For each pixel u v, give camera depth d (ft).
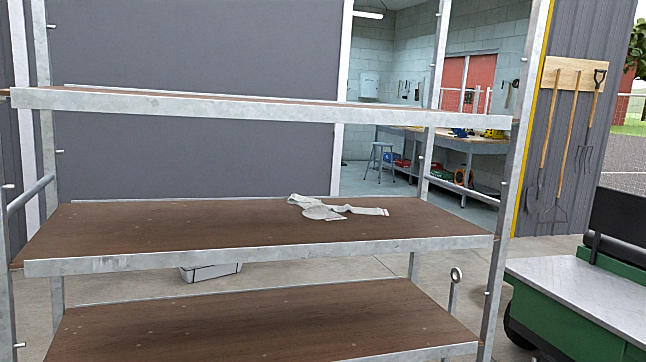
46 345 7.671
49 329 8.140
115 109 3.446
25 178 9.976
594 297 6.900
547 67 14.208
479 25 21.245
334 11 11.439
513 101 19.110
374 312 5.777
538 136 14.853
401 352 4.893
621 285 7.448
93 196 10.553
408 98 27.317
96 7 9.750
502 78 19.727
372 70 29.129
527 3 18.479
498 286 5.142
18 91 3.224
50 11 9.506
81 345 4.694
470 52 22.189
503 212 4.967
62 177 10.257
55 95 3.301
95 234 4.200
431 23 25.047
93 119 10.198
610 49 15.006
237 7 10.664
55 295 5.233
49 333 8.018
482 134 19.943
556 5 13.928
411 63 27.077
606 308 6.558
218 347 4.795
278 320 5.418
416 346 5.072
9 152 10.073
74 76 9.896
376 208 5.726
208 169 11.277
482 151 18.727
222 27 10.652
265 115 3.831
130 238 4.154
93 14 9.760
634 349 5.895
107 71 10.078
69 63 9.814
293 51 11.321
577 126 15.294
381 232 4.834
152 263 3.797
